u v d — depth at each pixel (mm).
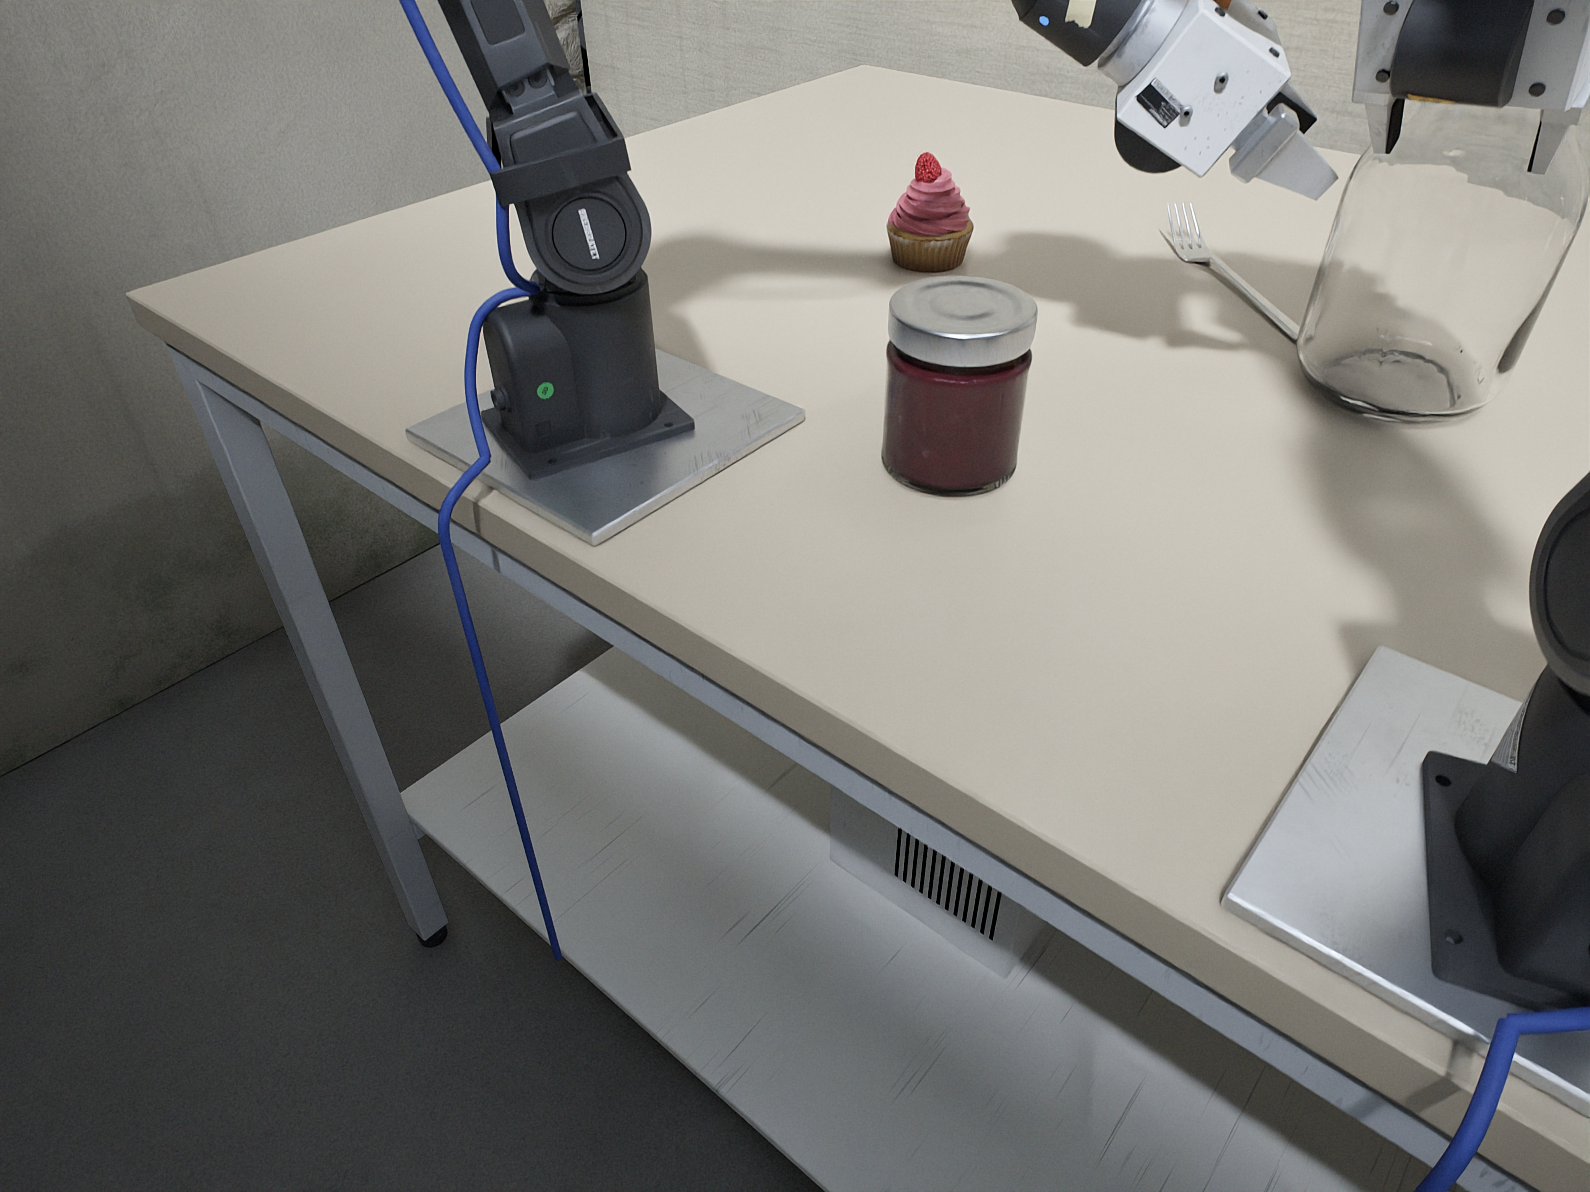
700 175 981
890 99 1184
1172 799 397
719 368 676
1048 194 930
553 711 1292
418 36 429
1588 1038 314
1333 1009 332
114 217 1345
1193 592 493
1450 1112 320
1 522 1389
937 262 788
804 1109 912
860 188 948
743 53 1555
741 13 1522
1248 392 644
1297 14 1066
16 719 1507
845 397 644
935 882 1001
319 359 692
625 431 584
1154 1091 920
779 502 556
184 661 1667
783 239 852
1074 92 1256
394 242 856
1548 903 306
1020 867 402
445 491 579
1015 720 430
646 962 1024
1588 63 449
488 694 615
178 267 1426
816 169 991
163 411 1488
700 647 480
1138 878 369
